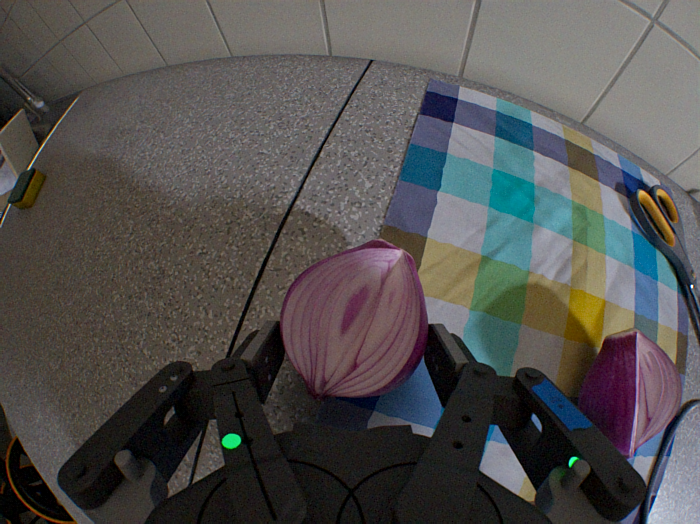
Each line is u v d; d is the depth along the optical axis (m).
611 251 0.159
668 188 0.171
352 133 0.207
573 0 0.100
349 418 0.144
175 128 0.236
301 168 0.200
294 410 0.148
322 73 0.239
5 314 0.193
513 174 0.184
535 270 0.161
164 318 0.172
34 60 0.243
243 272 0.177
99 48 0.250
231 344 0.165
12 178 0.426
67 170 0.255
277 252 0.180
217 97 0.244
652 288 0.145
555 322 0.149
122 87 0.306
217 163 0.211
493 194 0.180
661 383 0.082
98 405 0.153
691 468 0.082
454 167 0.189
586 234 0.164
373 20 0.194
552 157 0.187
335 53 0.246
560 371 0.139
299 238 0.181
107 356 0.166
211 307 0.172
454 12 0.161
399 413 0.143
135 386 0.157
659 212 0.149
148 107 0.263
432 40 0.197
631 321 0.140
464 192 0.182
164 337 0.167
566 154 0.188
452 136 0.198
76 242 0.207
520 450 0.064
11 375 0.164
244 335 0.164
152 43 0.252
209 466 0.138
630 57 0.109
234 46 0.257
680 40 0.061
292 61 0.253
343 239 0.179
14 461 0.397
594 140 0.194
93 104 0.311
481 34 0.171
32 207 0.248
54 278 0.197
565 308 0.151
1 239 0.247
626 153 0.188
